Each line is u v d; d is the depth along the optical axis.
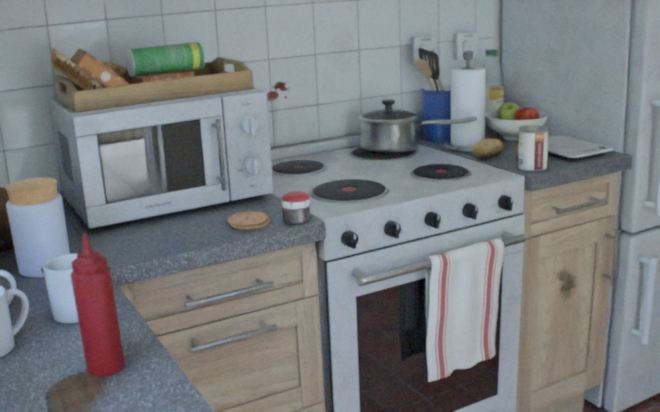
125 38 1.969
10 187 1.421
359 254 1.792
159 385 1.044
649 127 2.138
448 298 1.844
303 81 2.254
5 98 1.860
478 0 2.487
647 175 2.186
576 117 2.330
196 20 2.050
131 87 1.675
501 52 2.601
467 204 1.886
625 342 2.339
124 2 1.944
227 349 1.699
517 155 2.119
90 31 1.921
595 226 2.187
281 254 1.696
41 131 1.924
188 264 1.548
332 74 2.295
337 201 1.814
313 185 1.969
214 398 1.715
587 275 2.237
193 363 1.666
